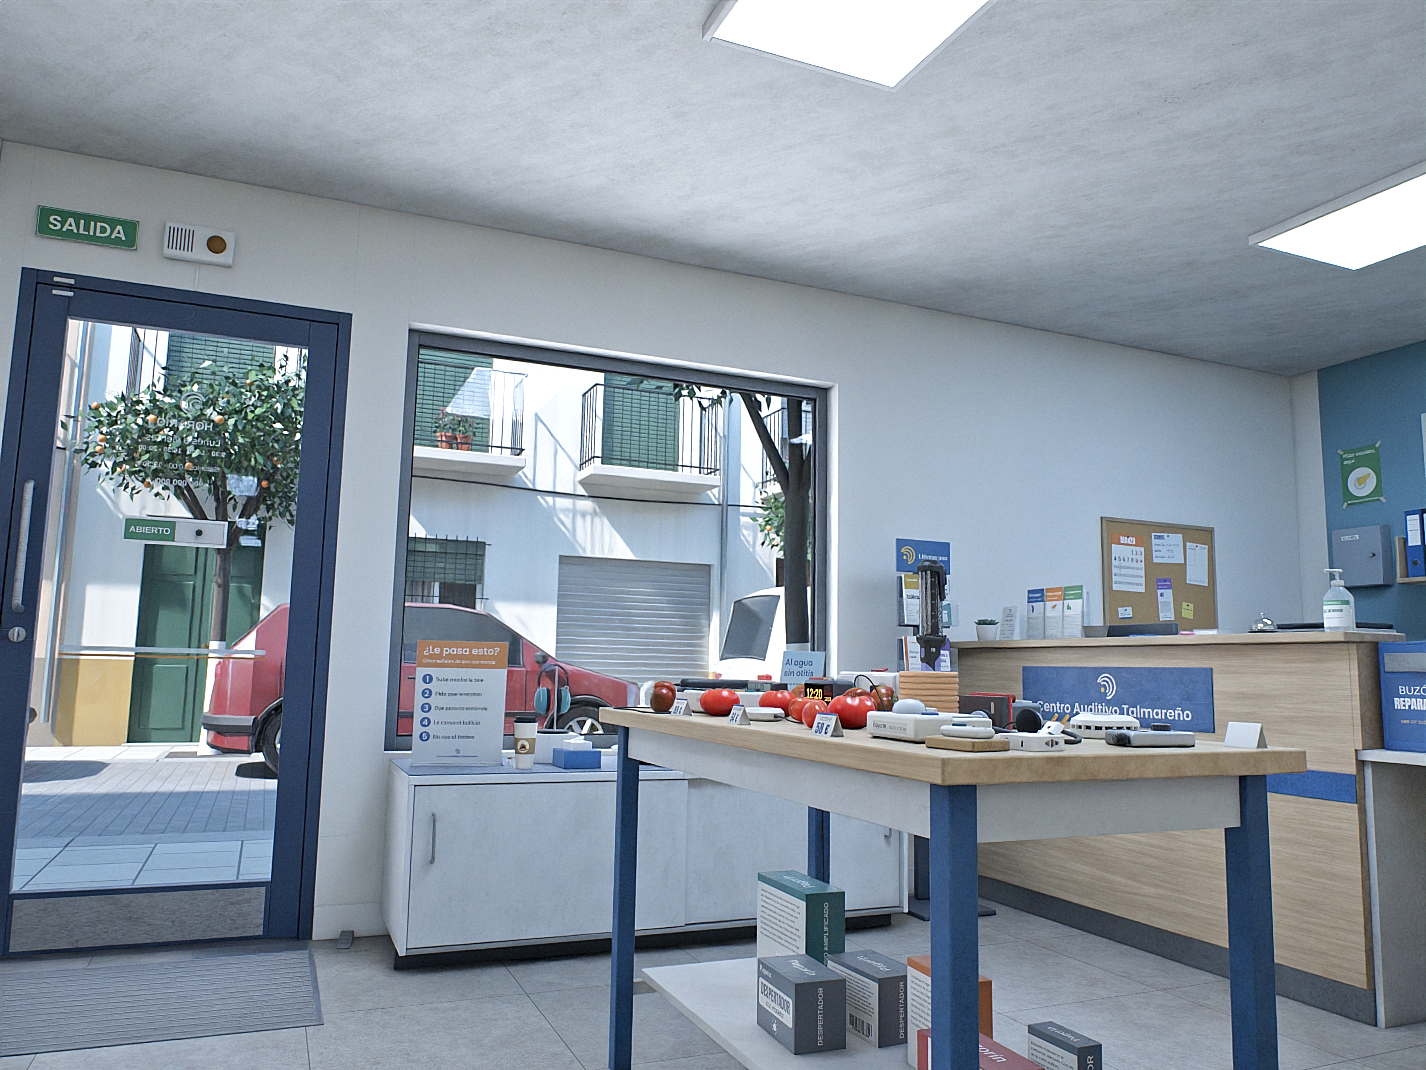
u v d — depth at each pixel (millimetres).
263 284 3600
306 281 3659
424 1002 2823
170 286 3481
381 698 3604
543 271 4015
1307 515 5515
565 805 3270
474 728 3474
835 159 3363
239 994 2840
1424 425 4950
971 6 2515
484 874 3148
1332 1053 2555
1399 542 4776
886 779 1435
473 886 3132
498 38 2744
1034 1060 1610
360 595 3614
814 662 4005
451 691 3447
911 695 1707
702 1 2575
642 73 2896
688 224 3882
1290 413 5634
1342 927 2836
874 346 4591
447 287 3858
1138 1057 2514
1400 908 2814
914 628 4296
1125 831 1403
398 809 3263
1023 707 1882
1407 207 3521
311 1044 2491
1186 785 1456
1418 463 4986
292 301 3633
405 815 3101
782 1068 1841
